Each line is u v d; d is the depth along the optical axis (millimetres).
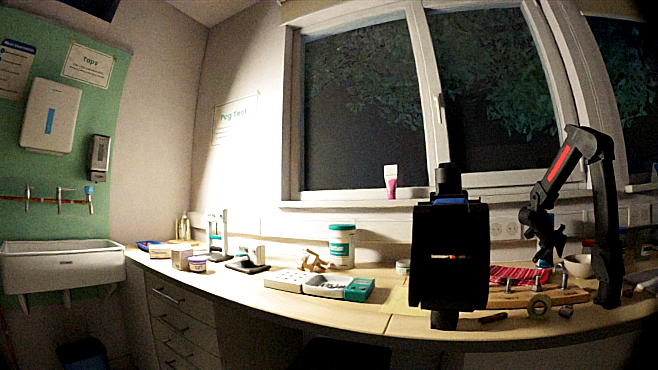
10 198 561
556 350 274
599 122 601
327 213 1145
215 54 1670
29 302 575
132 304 964
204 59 1731
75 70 858
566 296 342
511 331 326
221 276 792
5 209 548
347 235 929
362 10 1242
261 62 1431
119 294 1063
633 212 468
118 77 1104
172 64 1480
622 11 451
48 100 687
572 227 623
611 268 268
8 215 559
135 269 939
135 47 1204
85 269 702
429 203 615
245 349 769
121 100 1160
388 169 1054
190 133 1648
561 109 739
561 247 529
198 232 1558
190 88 1638
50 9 654
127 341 1027
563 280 384
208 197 1531
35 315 595
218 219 1069
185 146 1607
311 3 1286
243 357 752
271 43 1412
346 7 1233
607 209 298
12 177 590
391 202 969
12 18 461
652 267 273
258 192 1340
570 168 439
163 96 1433
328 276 753
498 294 460
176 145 1537
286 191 1321
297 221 1165
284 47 1361
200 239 1543
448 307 211
